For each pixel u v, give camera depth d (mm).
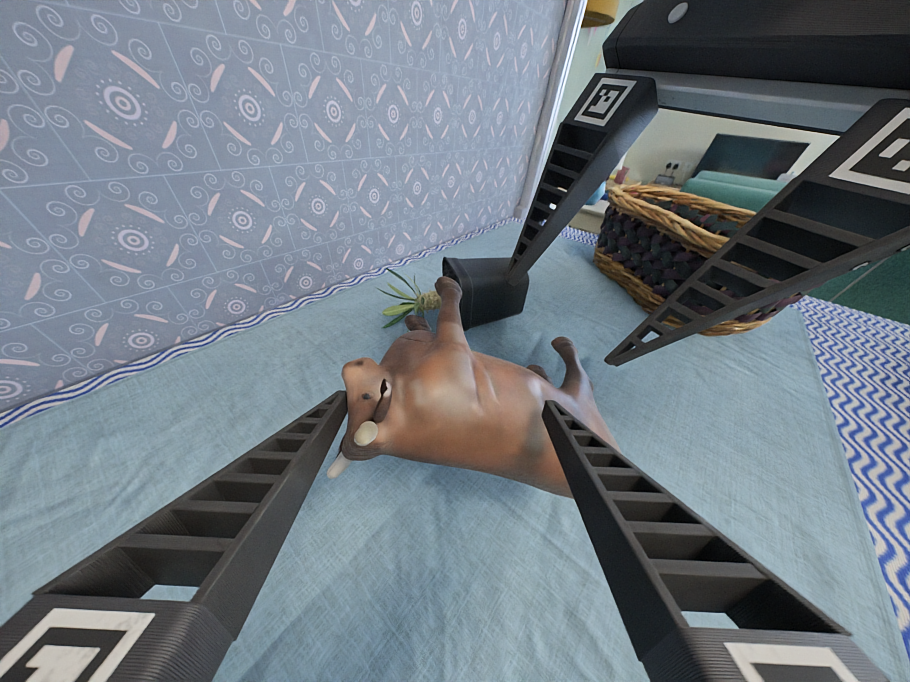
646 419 301
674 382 346
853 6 73
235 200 308
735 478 258
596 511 75
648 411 309
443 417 105
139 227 263
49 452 231
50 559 182
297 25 278
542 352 371
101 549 56
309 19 282
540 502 230
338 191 390
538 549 205
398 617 173
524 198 795
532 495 233
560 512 225
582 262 603
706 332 419
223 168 288
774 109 92
